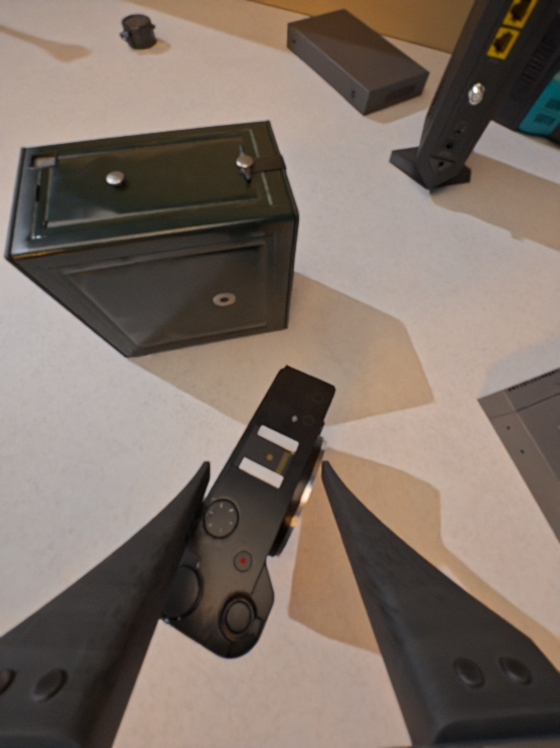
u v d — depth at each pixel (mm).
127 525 218
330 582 210
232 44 452
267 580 108
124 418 246
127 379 258
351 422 251
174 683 188
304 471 133
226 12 487
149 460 235
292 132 381
